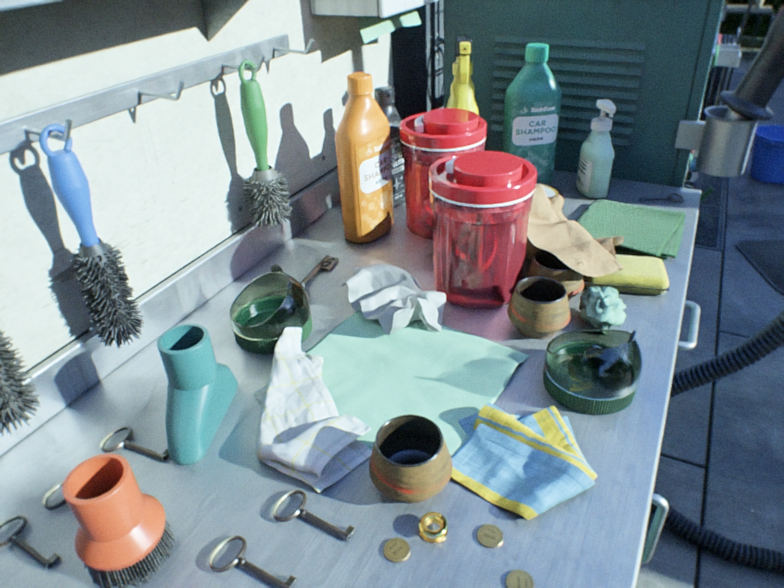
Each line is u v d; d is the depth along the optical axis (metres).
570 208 1.021
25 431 0.607
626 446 0.568
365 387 0.655
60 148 0.590
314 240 0.959
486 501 0.522
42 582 0.470
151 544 0.459
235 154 0.825
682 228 0.923
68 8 0.564
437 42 1.785
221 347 0.728
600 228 0.929
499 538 0.488
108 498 0.425
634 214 0.966
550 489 0.510
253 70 0.735
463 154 0.776
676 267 0.843
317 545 0.492
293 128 0.931
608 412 0.601
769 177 3.219
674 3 0.982
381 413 0.620
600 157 1.005
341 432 0.575
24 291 0.588
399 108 1.243
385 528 0.503
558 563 0.469
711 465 1.624
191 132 0.743
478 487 0.531
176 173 0.736
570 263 0.746
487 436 0.575
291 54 0.886
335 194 1.062
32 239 0.584
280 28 0.851
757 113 0.941
